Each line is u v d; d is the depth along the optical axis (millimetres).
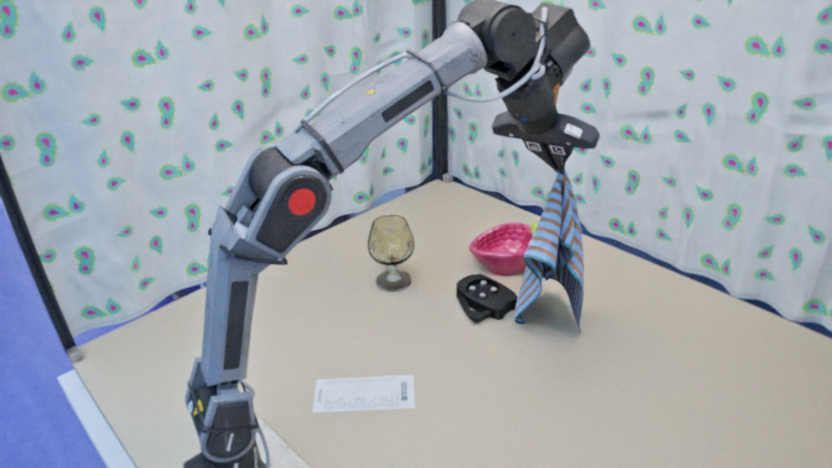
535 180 1330
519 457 772
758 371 880
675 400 842
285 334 1002
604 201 1198
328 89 1197
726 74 922
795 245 943
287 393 885
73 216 928
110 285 1001
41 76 821
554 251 830
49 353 2117
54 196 901
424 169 1480
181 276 1112
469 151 1417
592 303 1046
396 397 872
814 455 737
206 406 647
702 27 927
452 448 789
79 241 949
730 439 773
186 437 813
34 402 1901
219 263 570
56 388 1960
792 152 889
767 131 913
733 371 884
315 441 806
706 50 937
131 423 835
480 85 1314
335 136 570
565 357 932
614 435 794
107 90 891
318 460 778
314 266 1176
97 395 883
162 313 1059
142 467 767
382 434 814
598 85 1125
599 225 1229
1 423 1815
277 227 557
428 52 612
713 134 976
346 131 572
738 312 1004
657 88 1029
